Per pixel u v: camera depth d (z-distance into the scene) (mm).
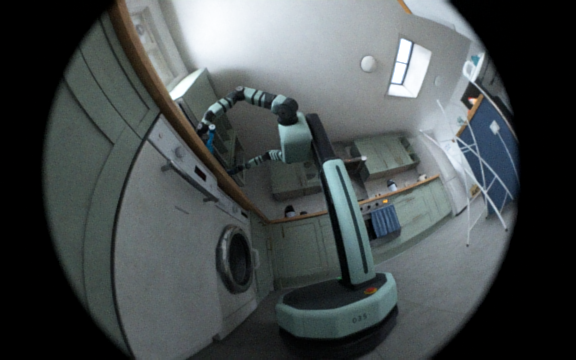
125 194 201
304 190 2359
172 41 844
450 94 1453
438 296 191
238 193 951
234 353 232
